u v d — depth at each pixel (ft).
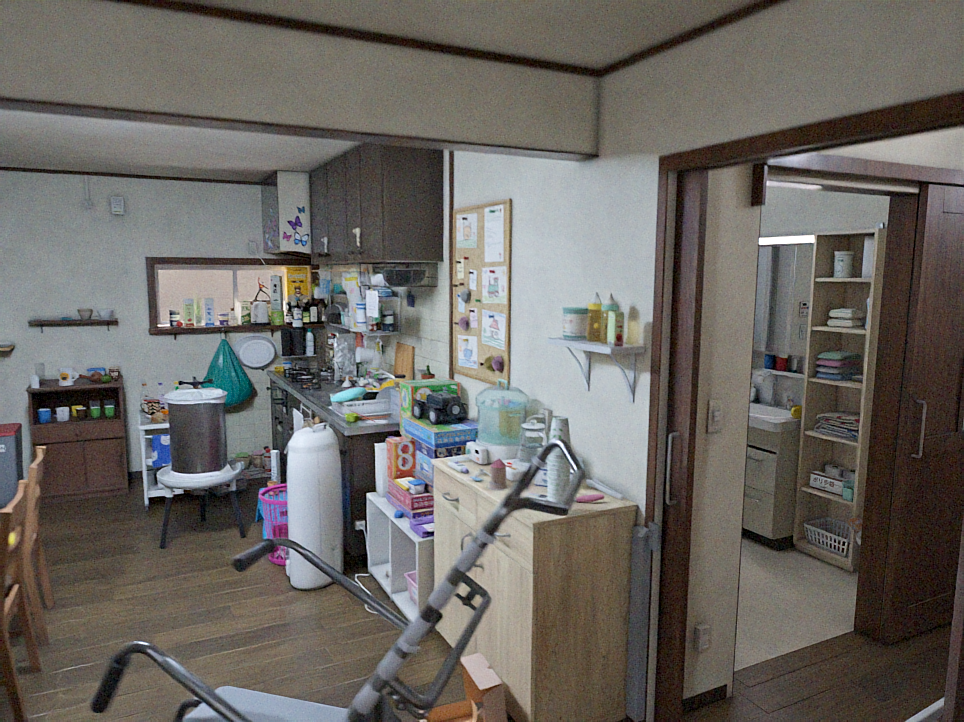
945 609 10.720
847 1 5.452
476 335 11.646
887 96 5.210
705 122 6.852
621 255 8.143
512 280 10.514
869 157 8.844
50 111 6.145
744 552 13.556
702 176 7.144
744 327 8.229
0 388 16.667
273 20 6.578
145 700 8.801
